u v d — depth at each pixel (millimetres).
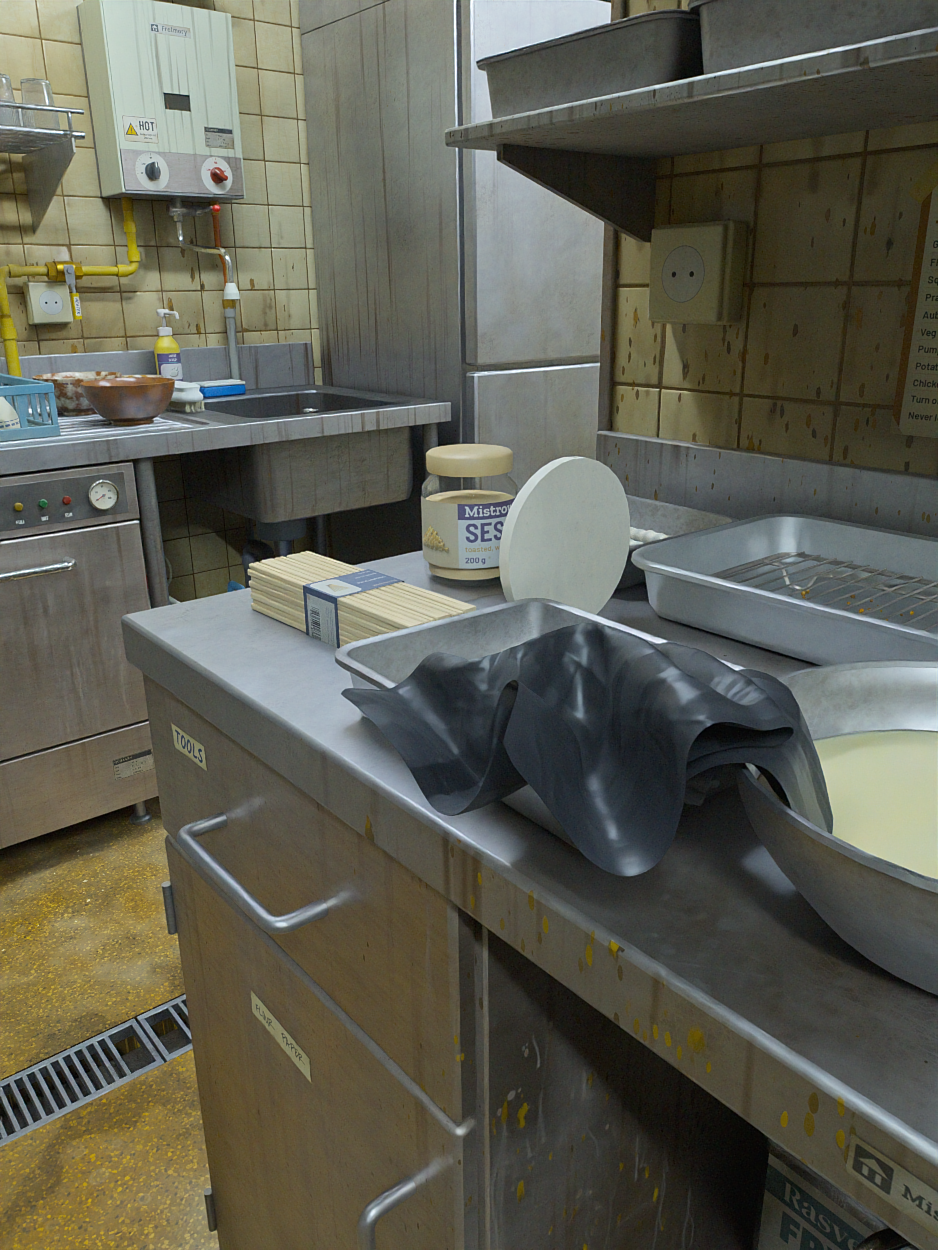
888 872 295
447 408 2139
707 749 361
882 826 377
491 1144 553
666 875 417
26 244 2088
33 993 1516
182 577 2508
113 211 2181
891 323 798
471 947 502
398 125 2120
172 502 2438
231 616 756
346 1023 619
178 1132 1262
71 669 1752
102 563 1740
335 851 574
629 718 378
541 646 420
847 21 580
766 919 387
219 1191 942
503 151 821
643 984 367
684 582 691
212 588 2568
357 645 575
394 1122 593
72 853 1892
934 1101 301
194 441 1788
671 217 942
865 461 842
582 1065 593
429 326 2189
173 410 2056
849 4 576
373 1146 626
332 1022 634
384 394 2307
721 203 896
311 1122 704
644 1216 694
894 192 773
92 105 2077
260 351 2451
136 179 2064
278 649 685
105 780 1850
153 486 1786
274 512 1993
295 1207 774
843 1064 315
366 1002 586
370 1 2102
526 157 838
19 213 2063
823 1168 317
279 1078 737
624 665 390
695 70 704
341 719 572
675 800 346
